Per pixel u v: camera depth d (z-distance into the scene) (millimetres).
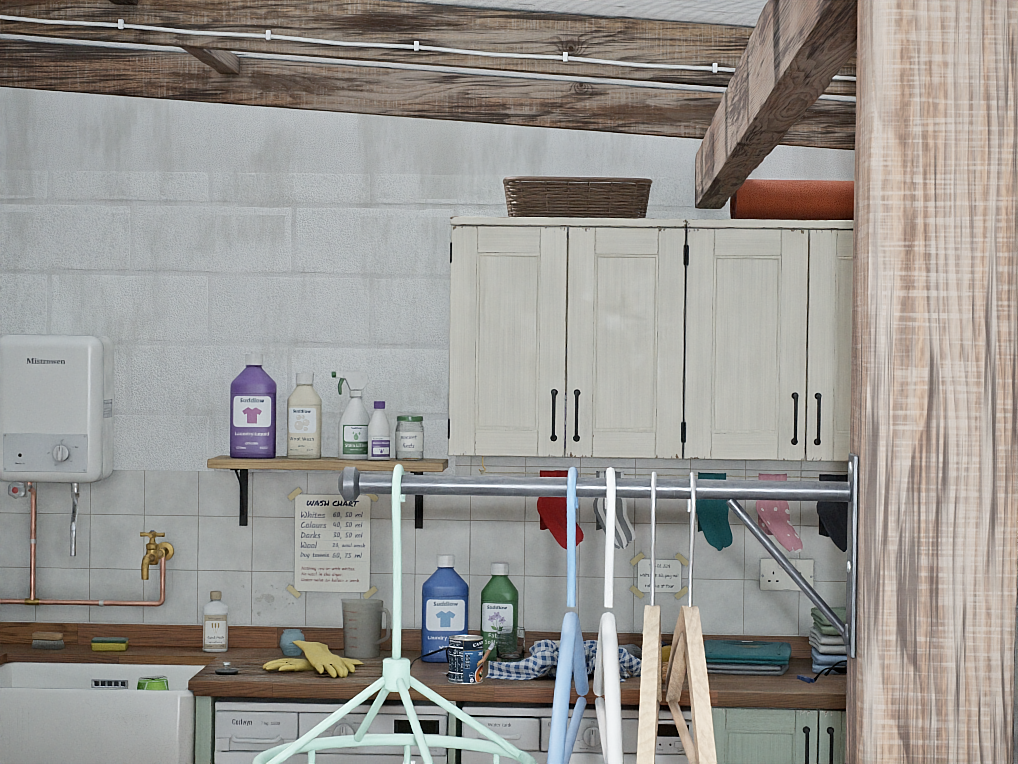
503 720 5763
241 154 6356
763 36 3406
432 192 6332
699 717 1668
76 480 6176
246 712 5801
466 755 5782
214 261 6362
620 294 6000
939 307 1752
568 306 6001
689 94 5823
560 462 6321
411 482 1825
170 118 6363
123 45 5827
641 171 6309
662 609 6317
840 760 5722
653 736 1649
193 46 4630
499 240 6006
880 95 1752
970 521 1755
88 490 6380
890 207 1752
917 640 1758
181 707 5743
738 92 4088
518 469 6326
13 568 6393
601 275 6002
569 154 6317
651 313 5998
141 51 5882
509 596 6150
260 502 6359
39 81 5894
